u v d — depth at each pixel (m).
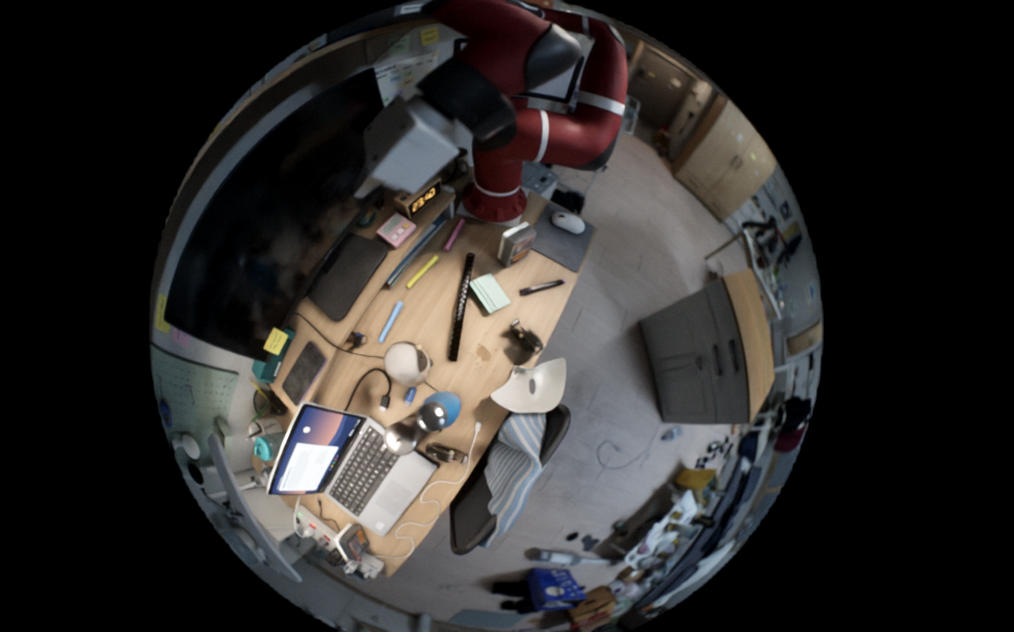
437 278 0.656
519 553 1.048
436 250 0.677
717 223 1.968
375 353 0.596
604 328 1.437
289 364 0.467
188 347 0.186
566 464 1.223
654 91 1.662
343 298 0.504
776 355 1.443
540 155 0.403
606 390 1.343
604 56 0.171
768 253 0.892
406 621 0.604
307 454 0.386
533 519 1.123
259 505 0.339
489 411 0.582
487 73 0.122
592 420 1.294
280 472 0.317
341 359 0.584
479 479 0.587
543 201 0.753
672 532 0.836
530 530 1.101
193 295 0.135
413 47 0.246
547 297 0.664
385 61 0.244
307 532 0.371
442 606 0.835
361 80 0.198
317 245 0.377
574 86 0.286
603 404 1.321
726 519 0.724
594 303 1.473
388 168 0.180
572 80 0.270
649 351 1.404
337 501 0.465
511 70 0.120
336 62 0.147
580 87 0.287
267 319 0.325
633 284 1.537
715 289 0.780
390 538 0.465
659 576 0.720
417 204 0.550
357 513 0.462
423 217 0.583
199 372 0.225
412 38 0.206
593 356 1.388
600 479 1.202
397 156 0.172
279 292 0.333
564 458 1.231
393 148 0.162
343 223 0.413
